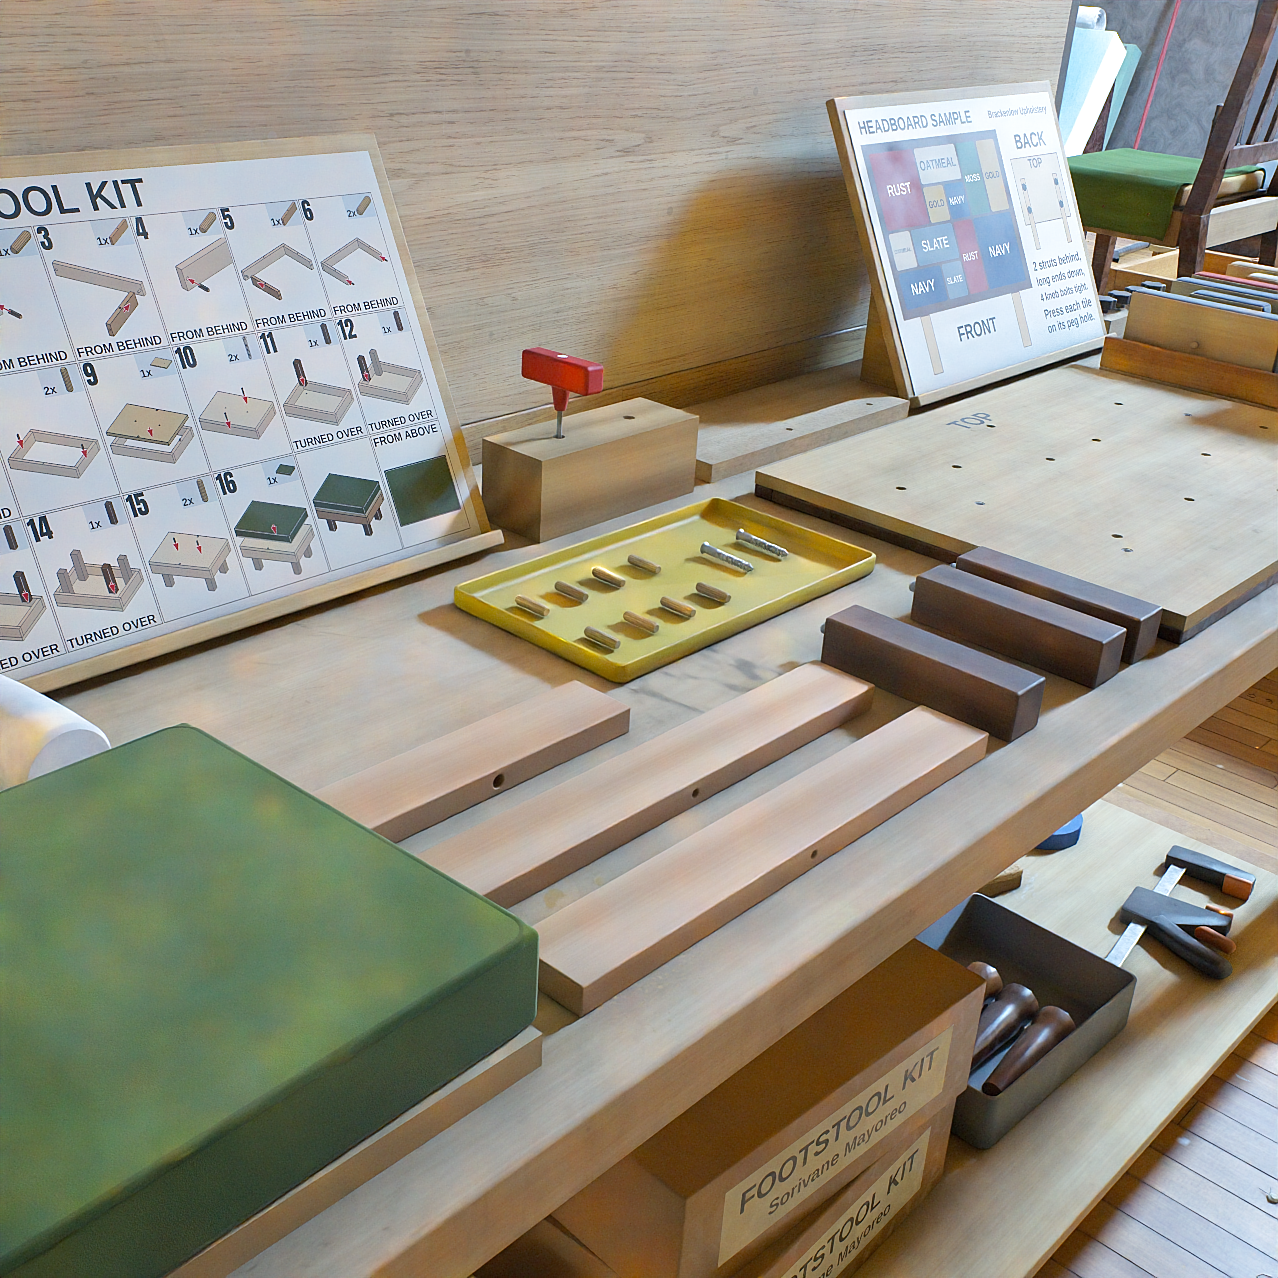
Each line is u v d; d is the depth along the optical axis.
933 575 1.123
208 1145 0.540
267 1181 0.571
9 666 0.937
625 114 1.415
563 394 1.237
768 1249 1.271
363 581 1.104
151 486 1.012
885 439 1.450
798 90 1.589
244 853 0.696
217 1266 0.565
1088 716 1.014
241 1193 0.562
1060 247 1.850
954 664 0.990
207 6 1.079
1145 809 2.232
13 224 0.966
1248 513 1.319
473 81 1.273
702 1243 1.186
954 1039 1.395
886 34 1.668
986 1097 1.538
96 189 1.006
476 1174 0.621
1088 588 1.118
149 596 1.003
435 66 1.239
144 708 0.950
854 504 1.286
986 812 0.896
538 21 1.303
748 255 1.619
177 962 0.624
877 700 1.017
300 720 0.947
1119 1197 1.739
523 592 1.134
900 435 1.464
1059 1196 1.519
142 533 1.004
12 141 1.010
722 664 1.052
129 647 0.979
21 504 0.952
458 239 1.317
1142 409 1.589
